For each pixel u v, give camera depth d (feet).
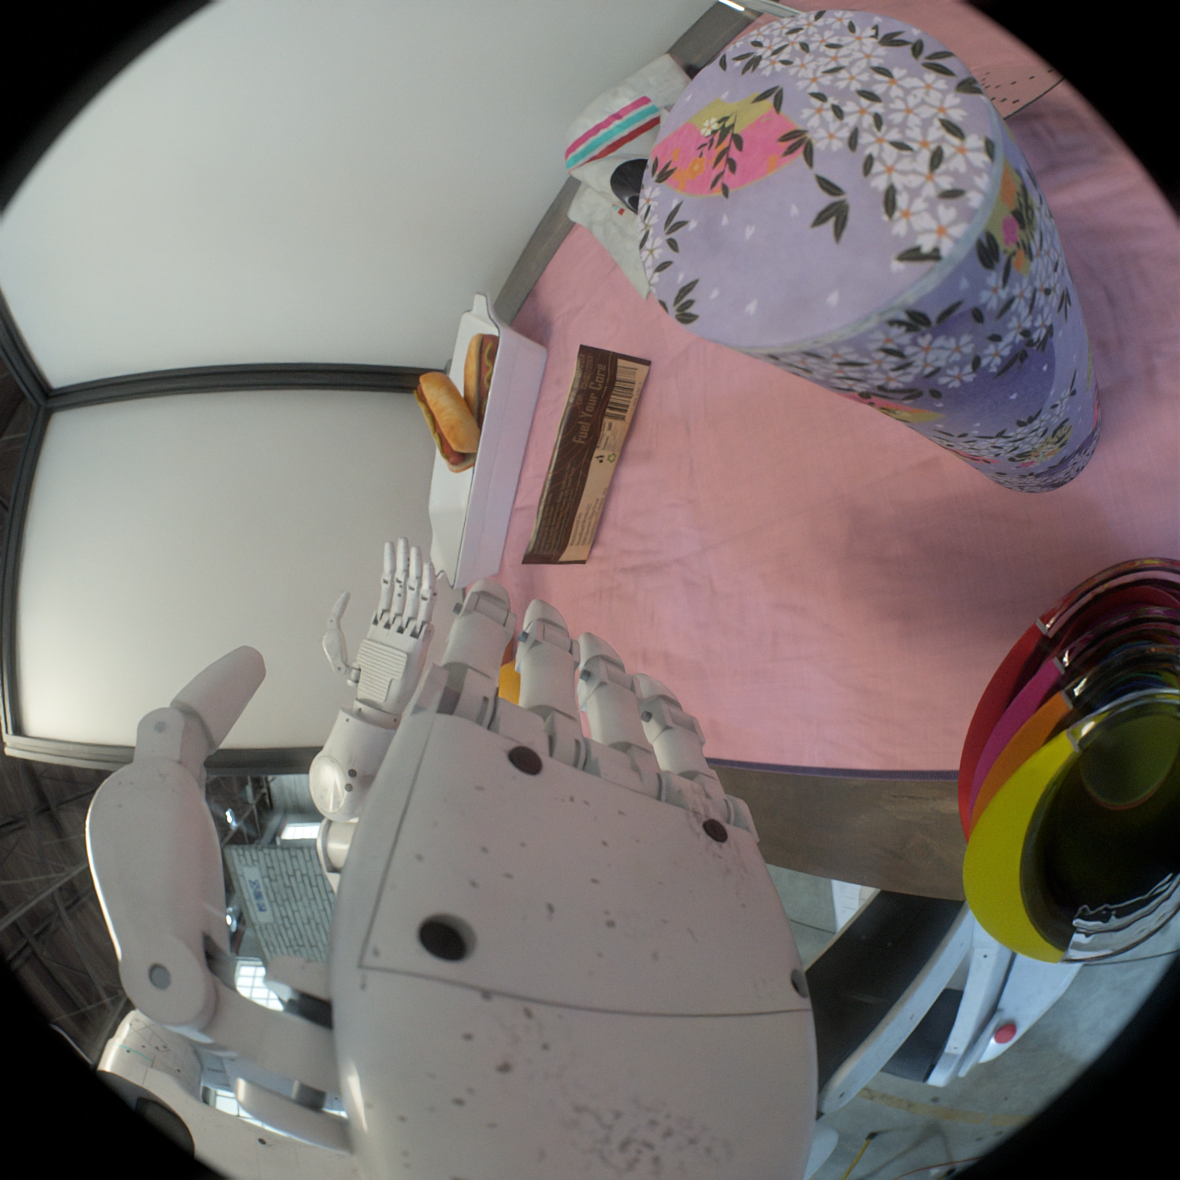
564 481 1.234
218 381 2.158
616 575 1.318
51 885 5.830
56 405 1.498
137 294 1.307
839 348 0.175
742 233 0.194
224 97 0.581
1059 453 0.284
